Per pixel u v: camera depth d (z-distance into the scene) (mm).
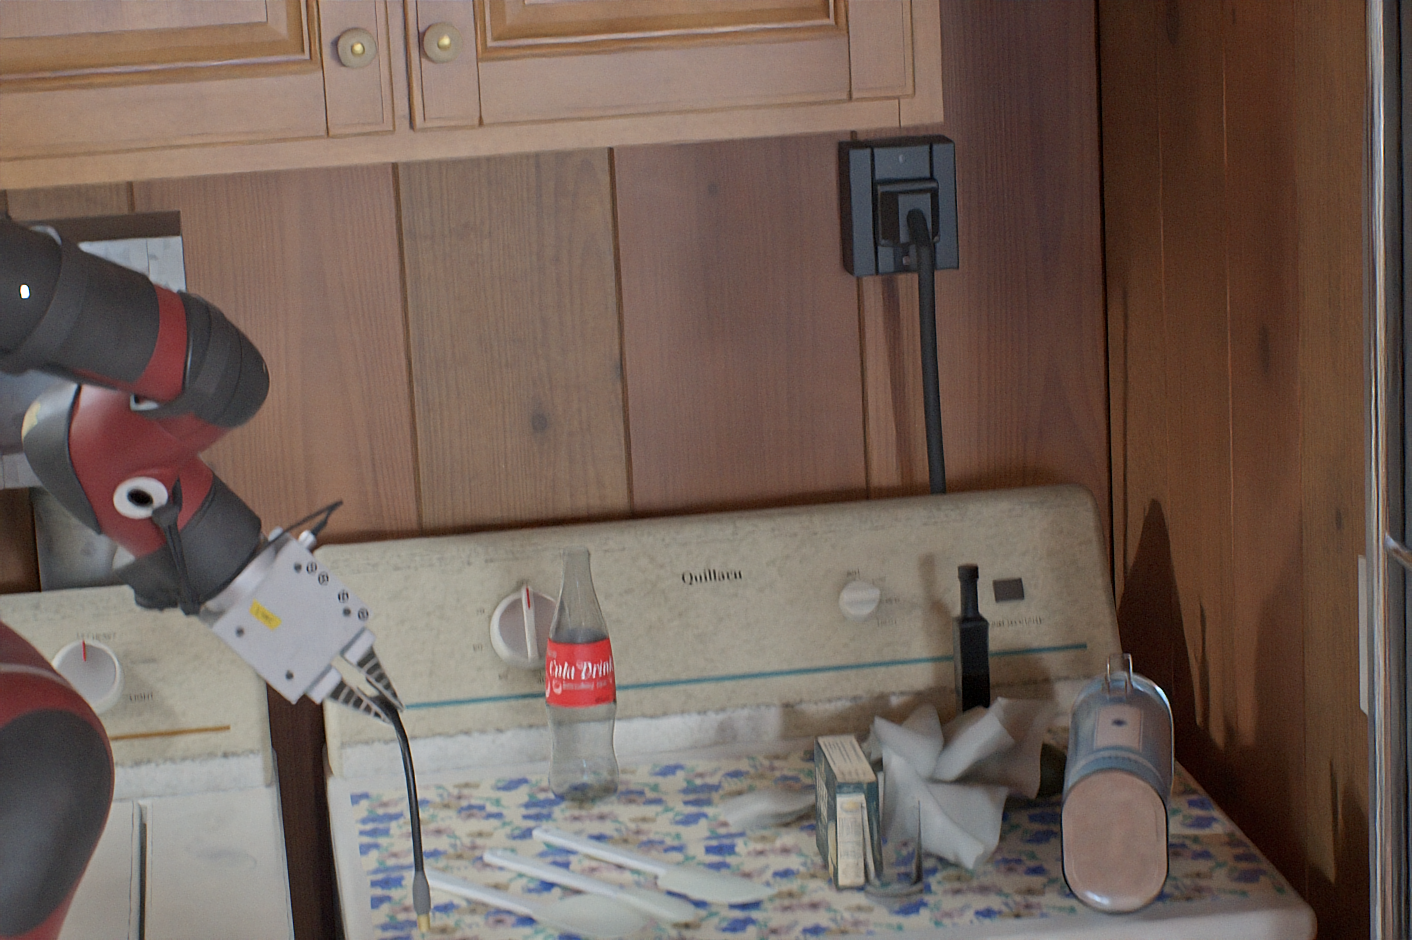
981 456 3469
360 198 3333
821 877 2813
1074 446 3481
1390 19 2335
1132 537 3428
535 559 3196
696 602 3197
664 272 3388
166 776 3106
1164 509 3301
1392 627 2422
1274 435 2932
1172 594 3297
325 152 3019
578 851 2897
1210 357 3104
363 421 3377
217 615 2642
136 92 2966
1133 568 3434
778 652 3188
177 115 2975
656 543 3211
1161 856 2687
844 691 3182
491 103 3009
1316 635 2861
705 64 3028
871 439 3450
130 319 2410
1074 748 2750
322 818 3453
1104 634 3222
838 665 3189
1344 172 2694
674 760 3133
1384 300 2374
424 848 2935
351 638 2688
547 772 3119
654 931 2717
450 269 3359
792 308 3413
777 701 3173
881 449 3454
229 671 3142
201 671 3140
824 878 2810
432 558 3188
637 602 3191
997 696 3198
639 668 3172
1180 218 3164
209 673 3139
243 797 3094
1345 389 2735
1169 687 3336
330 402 3369
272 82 2980
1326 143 2732
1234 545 3077
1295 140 2813
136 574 2632
